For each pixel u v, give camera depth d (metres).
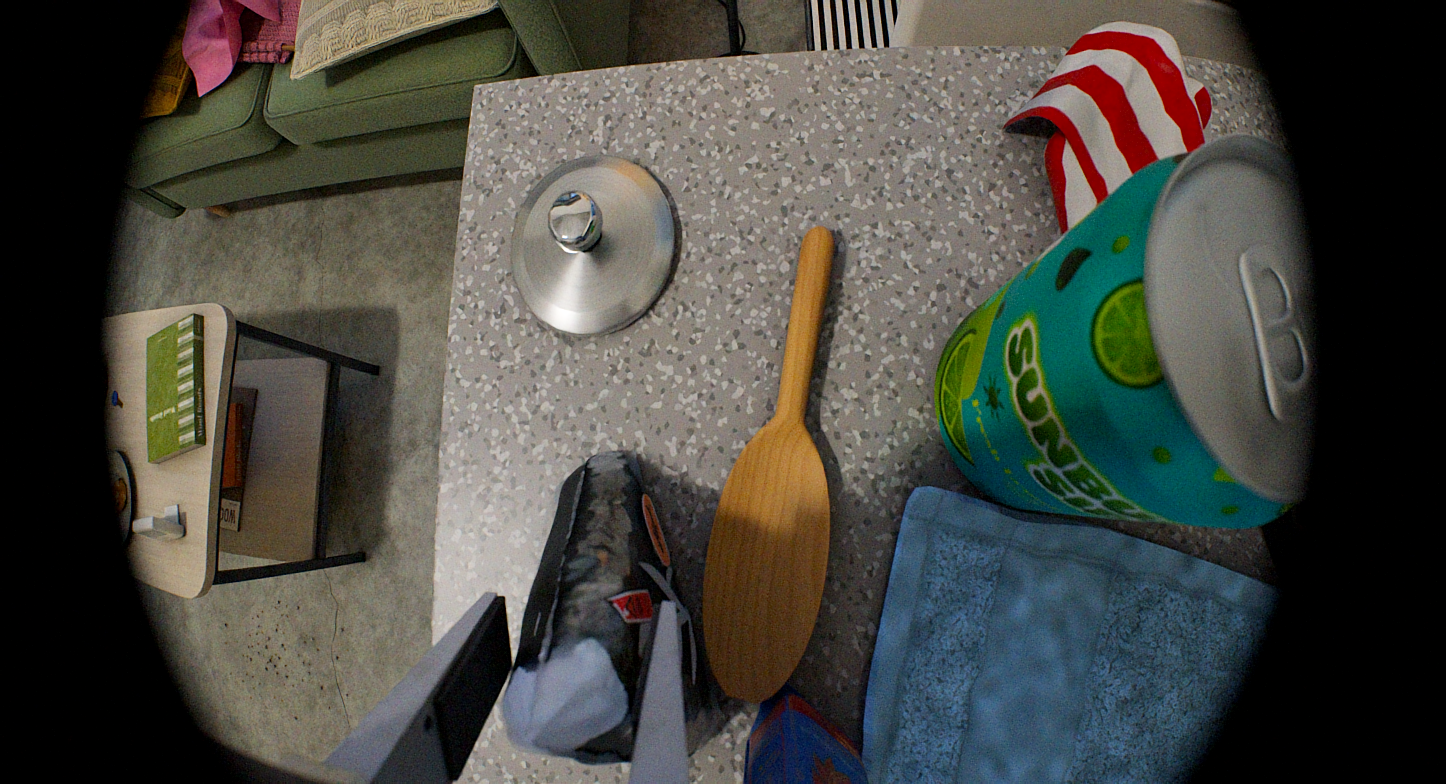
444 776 0.095
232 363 0.818
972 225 0.199
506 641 0.123
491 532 0.197
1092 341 0.090
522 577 0.193
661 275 0.203
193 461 0.752
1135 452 0.086
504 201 0.222
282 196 1.327
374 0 0.733
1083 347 0.092
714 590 0.178
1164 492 0.086
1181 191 0.084
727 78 0.221
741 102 0.218
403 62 0.824
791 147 0.212
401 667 1.074
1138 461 0.087
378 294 1.236
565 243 0.188
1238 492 0.076
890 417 0.190
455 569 0.196
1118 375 0.086
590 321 0.201
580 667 0.107
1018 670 0.166
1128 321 0.084
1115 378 0.086
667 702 0.093
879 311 0.197
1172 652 0.160
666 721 0.089
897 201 0.203
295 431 1.038
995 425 0.136
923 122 0.208
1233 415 0.077
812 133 0.212
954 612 0.172
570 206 0.188
